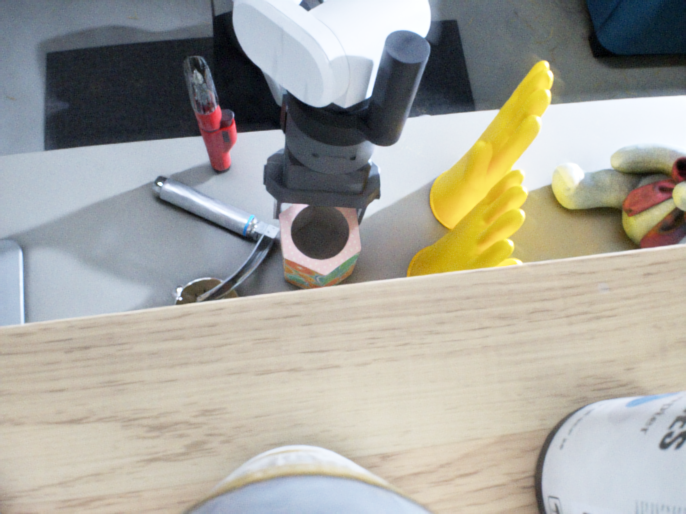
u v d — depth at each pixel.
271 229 0.783
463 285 0.335
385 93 0.480
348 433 0.311
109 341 0.312
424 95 1.889
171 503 0.296
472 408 0.320
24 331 0.309
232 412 0.309
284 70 0.485
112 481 0.296
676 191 0.682
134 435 0.302
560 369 0.329
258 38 0.484
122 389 0.307
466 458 0.313
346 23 0.459
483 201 0.621
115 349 0.311
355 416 0.313
